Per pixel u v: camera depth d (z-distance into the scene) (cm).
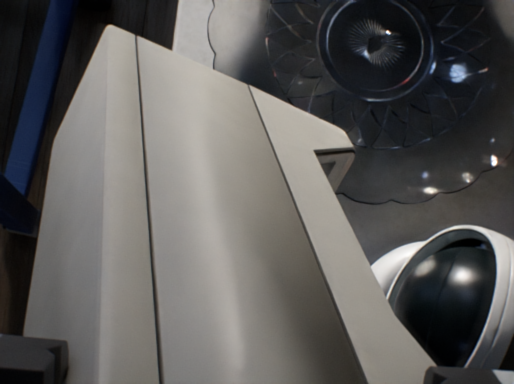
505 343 38.6
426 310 40.1
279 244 18.8
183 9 52.5
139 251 15.6
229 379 13.4
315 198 22.5
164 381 12.6
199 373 13.2
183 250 16.4
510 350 39.5
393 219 51.7
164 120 22.1
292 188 22.3
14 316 126.3
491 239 41.3
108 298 13.8
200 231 17.5
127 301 14.0
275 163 23.4
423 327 40.1
